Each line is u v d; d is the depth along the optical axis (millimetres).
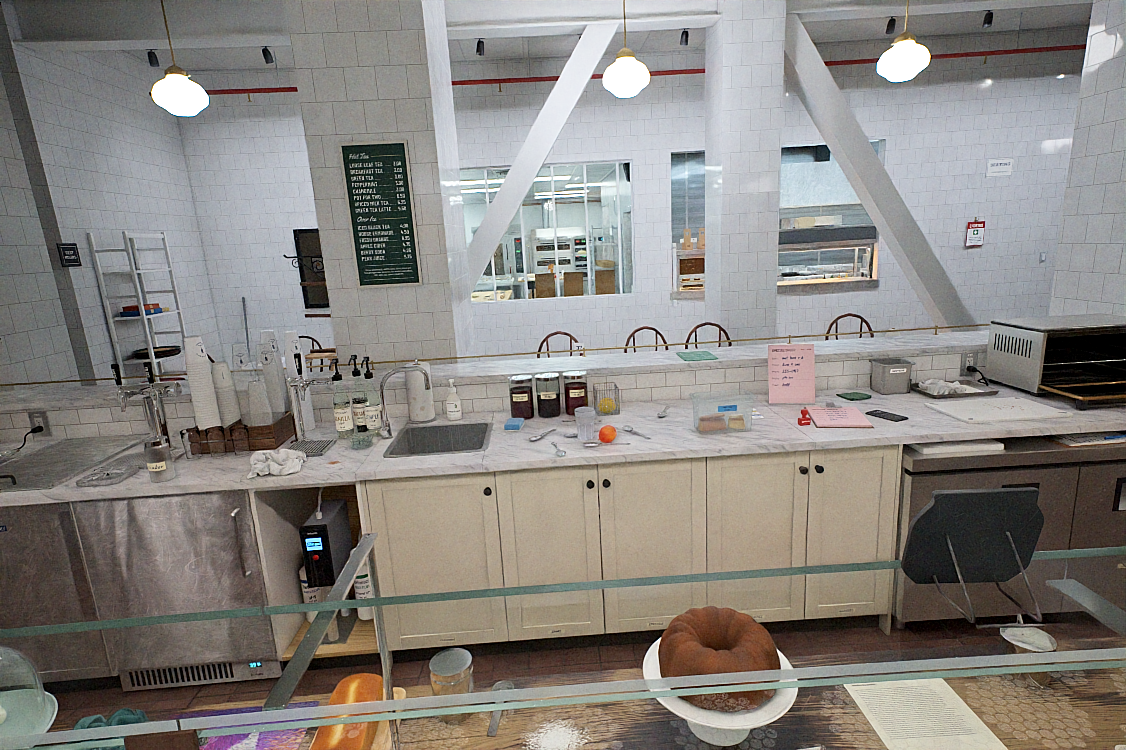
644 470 2519
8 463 2745
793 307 7402
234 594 2536
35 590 2516
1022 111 7019
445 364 3463
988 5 4976
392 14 3115
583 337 7370
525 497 2531
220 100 6624
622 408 3097
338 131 3225
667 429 2730
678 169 10577
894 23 5558
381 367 3513
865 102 6918
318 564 2585
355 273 3372
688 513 2580
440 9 3806
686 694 568
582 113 6808
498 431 2836
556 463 2453
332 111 3203
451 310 3458
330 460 2575
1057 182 7213
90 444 2983
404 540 2549
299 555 2869
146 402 2751
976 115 7005
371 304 3431
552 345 7375
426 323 3468
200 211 6863
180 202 6586
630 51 3979
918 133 7019
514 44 6168
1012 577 675
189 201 6757
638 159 6942
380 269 3379
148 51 5355
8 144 3530
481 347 7342
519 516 2549
